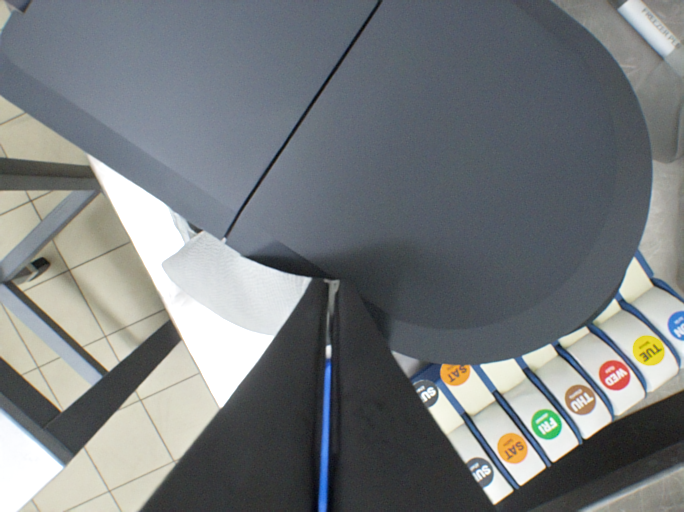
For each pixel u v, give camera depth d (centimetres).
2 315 128.4
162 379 132.8
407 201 15.9
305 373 8.8
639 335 37.5
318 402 8.2
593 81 15.7
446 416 40.3
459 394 40.2
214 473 6.6
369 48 15.2
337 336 10.1
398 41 15.2
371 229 15.9
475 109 15.6
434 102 15.5
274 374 8.7
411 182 15.8
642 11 39.5
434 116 15.6
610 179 16.1
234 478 6.6
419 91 15.5
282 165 15.5
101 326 130.1
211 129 15.3
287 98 15.3
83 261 127.7
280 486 6.5
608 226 16.4
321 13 15.0
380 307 16.3
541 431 37.2
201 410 134.5
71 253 127.3
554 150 15.9
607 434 52.6
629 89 16.5
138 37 14.8
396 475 6.8
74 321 129.6
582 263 16.5
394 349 17.3
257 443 7.1
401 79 15.4
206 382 43.1
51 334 108.9
